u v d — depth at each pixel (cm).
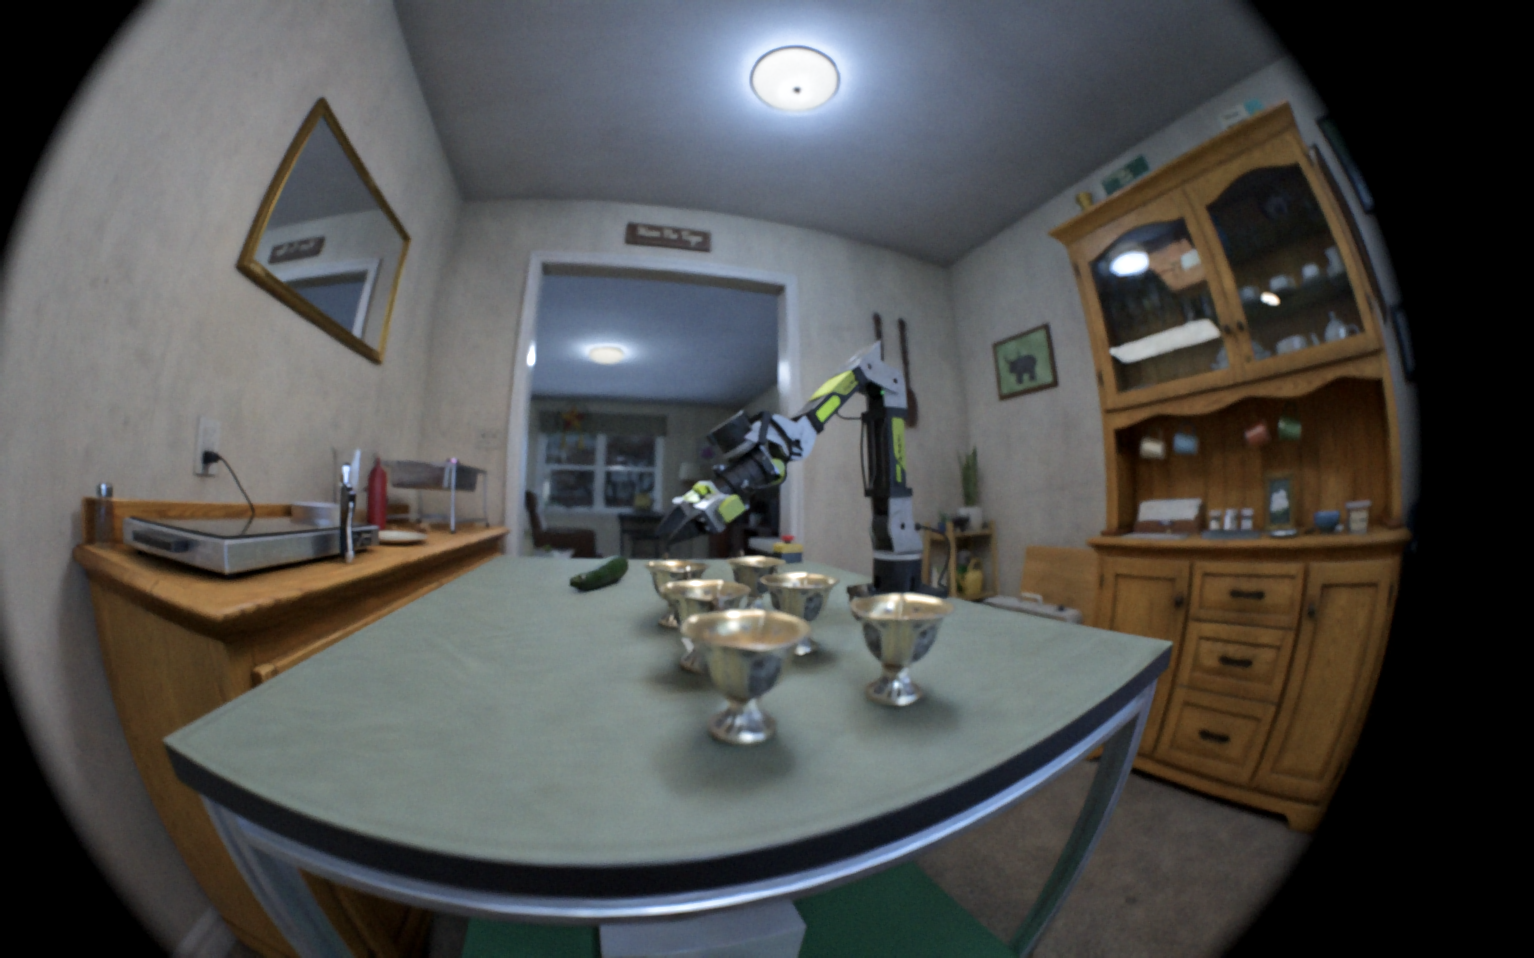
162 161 19.8
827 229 214.2
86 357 16.4
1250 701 35.7
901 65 99.7
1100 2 36.2
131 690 17.3
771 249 210.6
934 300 230.7
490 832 15.5
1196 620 64.6
